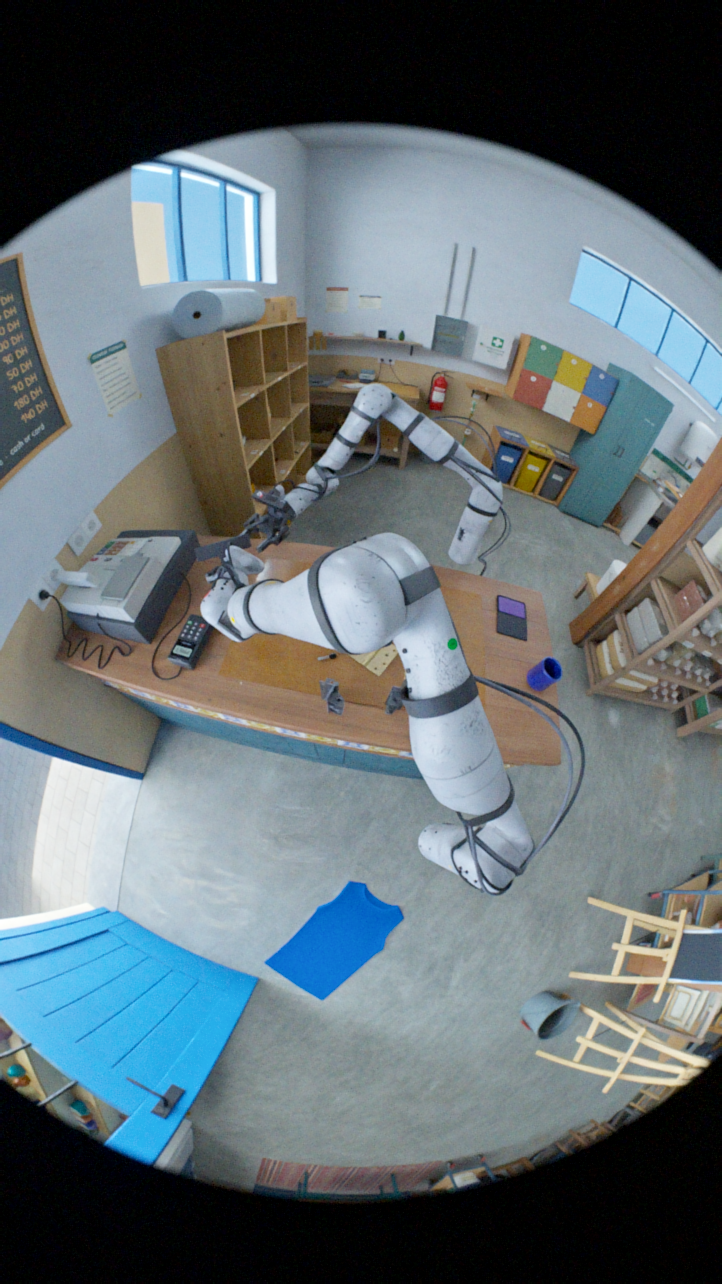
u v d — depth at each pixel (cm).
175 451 117.9
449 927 116.9
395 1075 63.5
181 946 103.6
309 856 134.6
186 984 73.8
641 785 146.8
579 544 254.0
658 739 161.9
